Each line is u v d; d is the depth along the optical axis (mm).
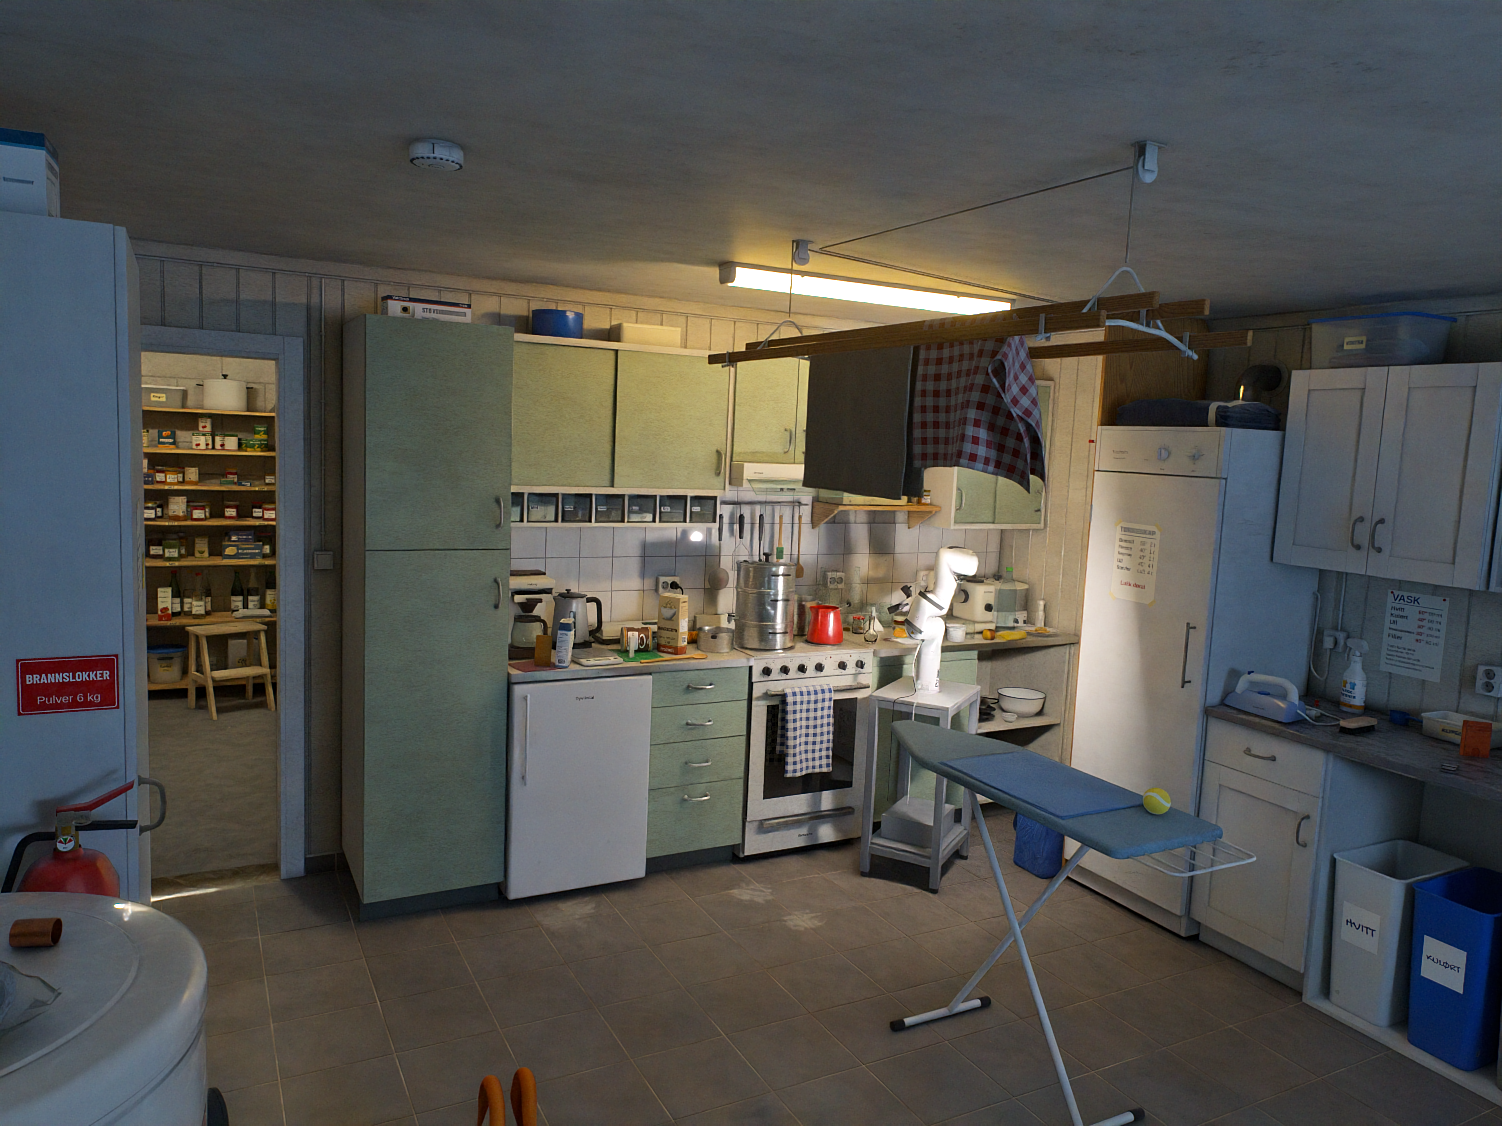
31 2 1550
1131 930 4000
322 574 4055
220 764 5423
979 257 3238
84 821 1804
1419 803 3700
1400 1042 3282
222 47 1699
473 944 3659
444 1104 2793
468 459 3690
